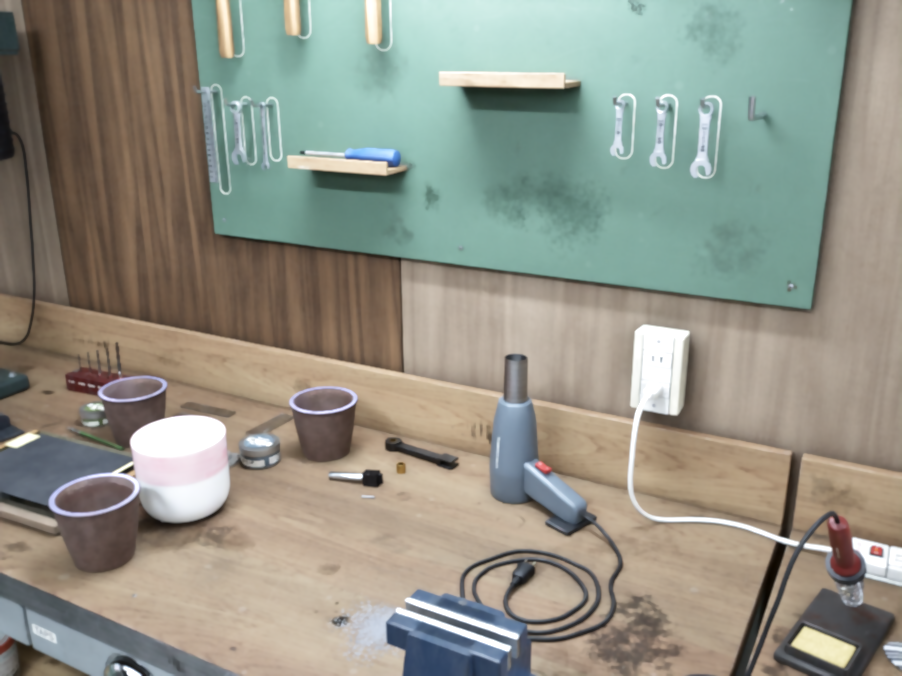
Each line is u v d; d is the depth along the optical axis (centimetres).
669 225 125.3
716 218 121.8
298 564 121.4
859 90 109.9
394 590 115.5
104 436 161.2
